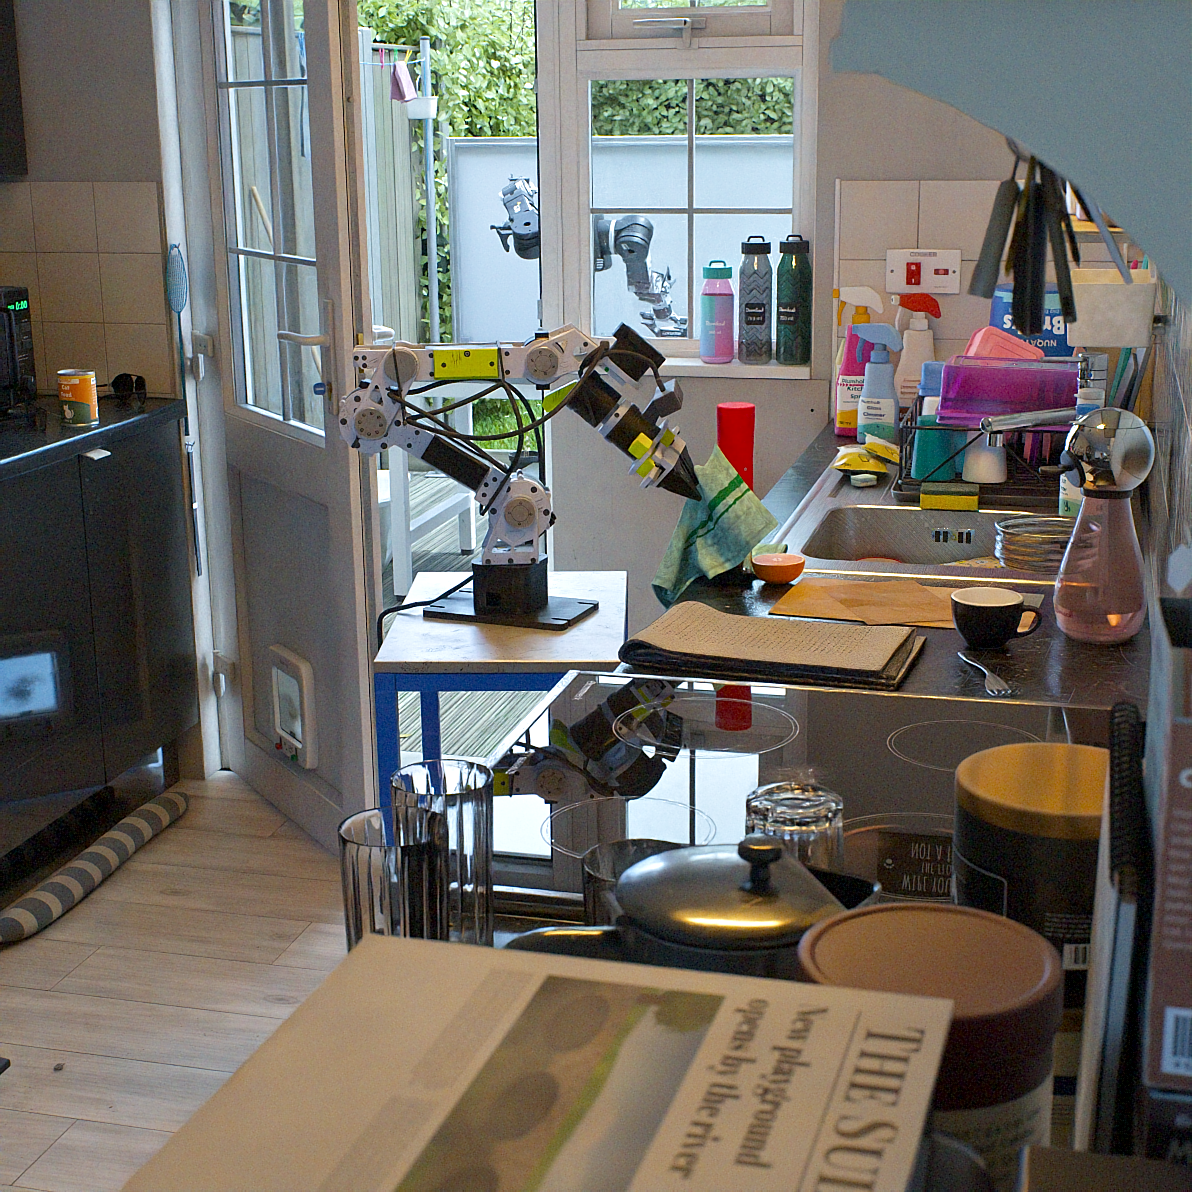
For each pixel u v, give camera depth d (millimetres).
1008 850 891
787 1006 614
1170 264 574
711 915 900
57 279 4171
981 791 905
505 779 1746
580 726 1892
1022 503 2960
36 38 4047
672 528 3942
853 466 3185
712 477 2459
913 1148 530
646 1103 557
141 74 4006
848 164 3671
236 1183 520
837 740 1841
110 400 4158
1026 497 2953
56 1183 2758
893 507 2959
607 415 2453
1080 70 567
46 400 4170
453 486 7778
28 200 4141
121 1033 3203
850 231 3695
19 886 3750
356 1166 527
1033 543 2319
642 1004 618
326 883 3812
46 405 4099
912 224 3661
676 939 891
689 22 3745
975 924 741
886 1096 558
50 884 3670
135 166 4062
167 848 4003
